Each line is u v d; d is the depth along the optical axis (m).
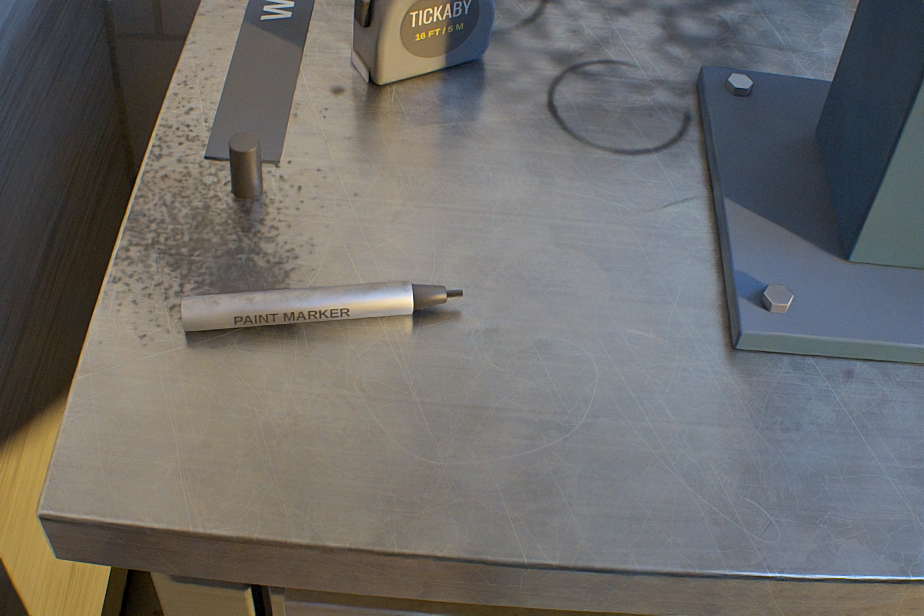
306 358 0.533
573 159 0.631
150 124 1.233
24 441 0.994
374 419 0.514
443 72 0.672
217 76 0.658
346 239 0.582
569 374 0.538
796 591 0.483
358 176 0.612
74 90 1.053
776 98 0.658
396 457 0.503
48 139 0.995
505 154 0.630
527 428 0.517
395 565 0.478
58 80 1.003
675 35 0.713
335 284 0.563
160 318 0.542
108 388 0.514
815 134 0.640
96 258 1.185
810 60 0.709
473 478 0.498
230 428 0.506
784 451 0.517
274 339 0.539
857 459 0.517
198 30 0.685
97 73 1.120
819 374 0.547
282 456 0.499
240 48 0.673
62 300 1.080
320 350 0.537
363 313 0.543
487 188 0.612
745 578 0.476
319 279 0.564
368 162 0.619
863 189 0.554
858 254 0.571
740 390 0.538
